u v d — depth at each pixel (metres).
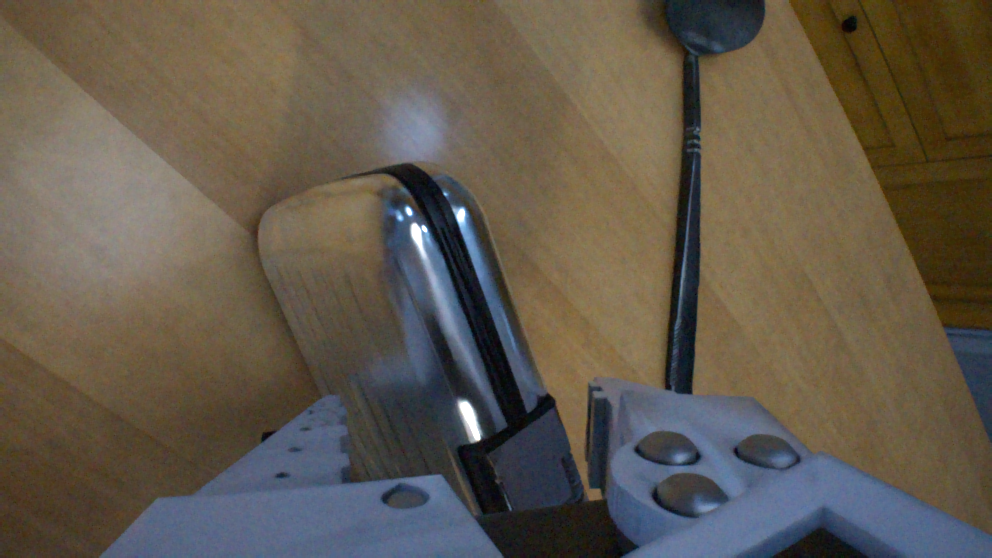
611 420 0.105
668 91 0.219
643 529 0.050
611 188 0.205
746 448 0.060
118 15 0.124
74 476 0.123
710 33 0.222
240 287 0.141
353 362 0.110
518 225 0.184
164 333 0.132
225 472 0.077
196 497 0.055
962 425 0.399
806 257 0.274
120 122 0.126
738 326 0.247
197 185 0.135
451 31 0.170
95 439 0.125
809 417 0.281
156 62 0.129
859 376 0.308
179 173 0.133
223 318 0.139
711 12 0.221
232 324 0.140
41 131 0.118
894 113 1.463
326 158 0.151
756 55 0.249
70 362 0.122
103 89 0.124
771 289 0.259
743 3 0.218
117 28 0.124
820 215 0.280
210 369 0.138
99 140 0.124
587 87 0.198
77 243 0.122
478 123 0.175
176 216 0.133
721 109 0.237
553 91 0.190
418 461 0.105
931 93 1.371
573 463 0.098
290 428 0.097
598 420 0.117
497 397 0.090
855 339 0.304
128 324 0.128
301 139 0.148
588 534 0.059
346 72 0.153
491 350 0.088
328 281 0.102
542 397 0.095
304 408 0.150
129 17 0.126
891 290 0.326
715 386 0.240
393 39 0.160
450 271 0.085
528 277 0.187
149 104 0.129
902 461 0.344
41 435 0.119
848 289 0.298
